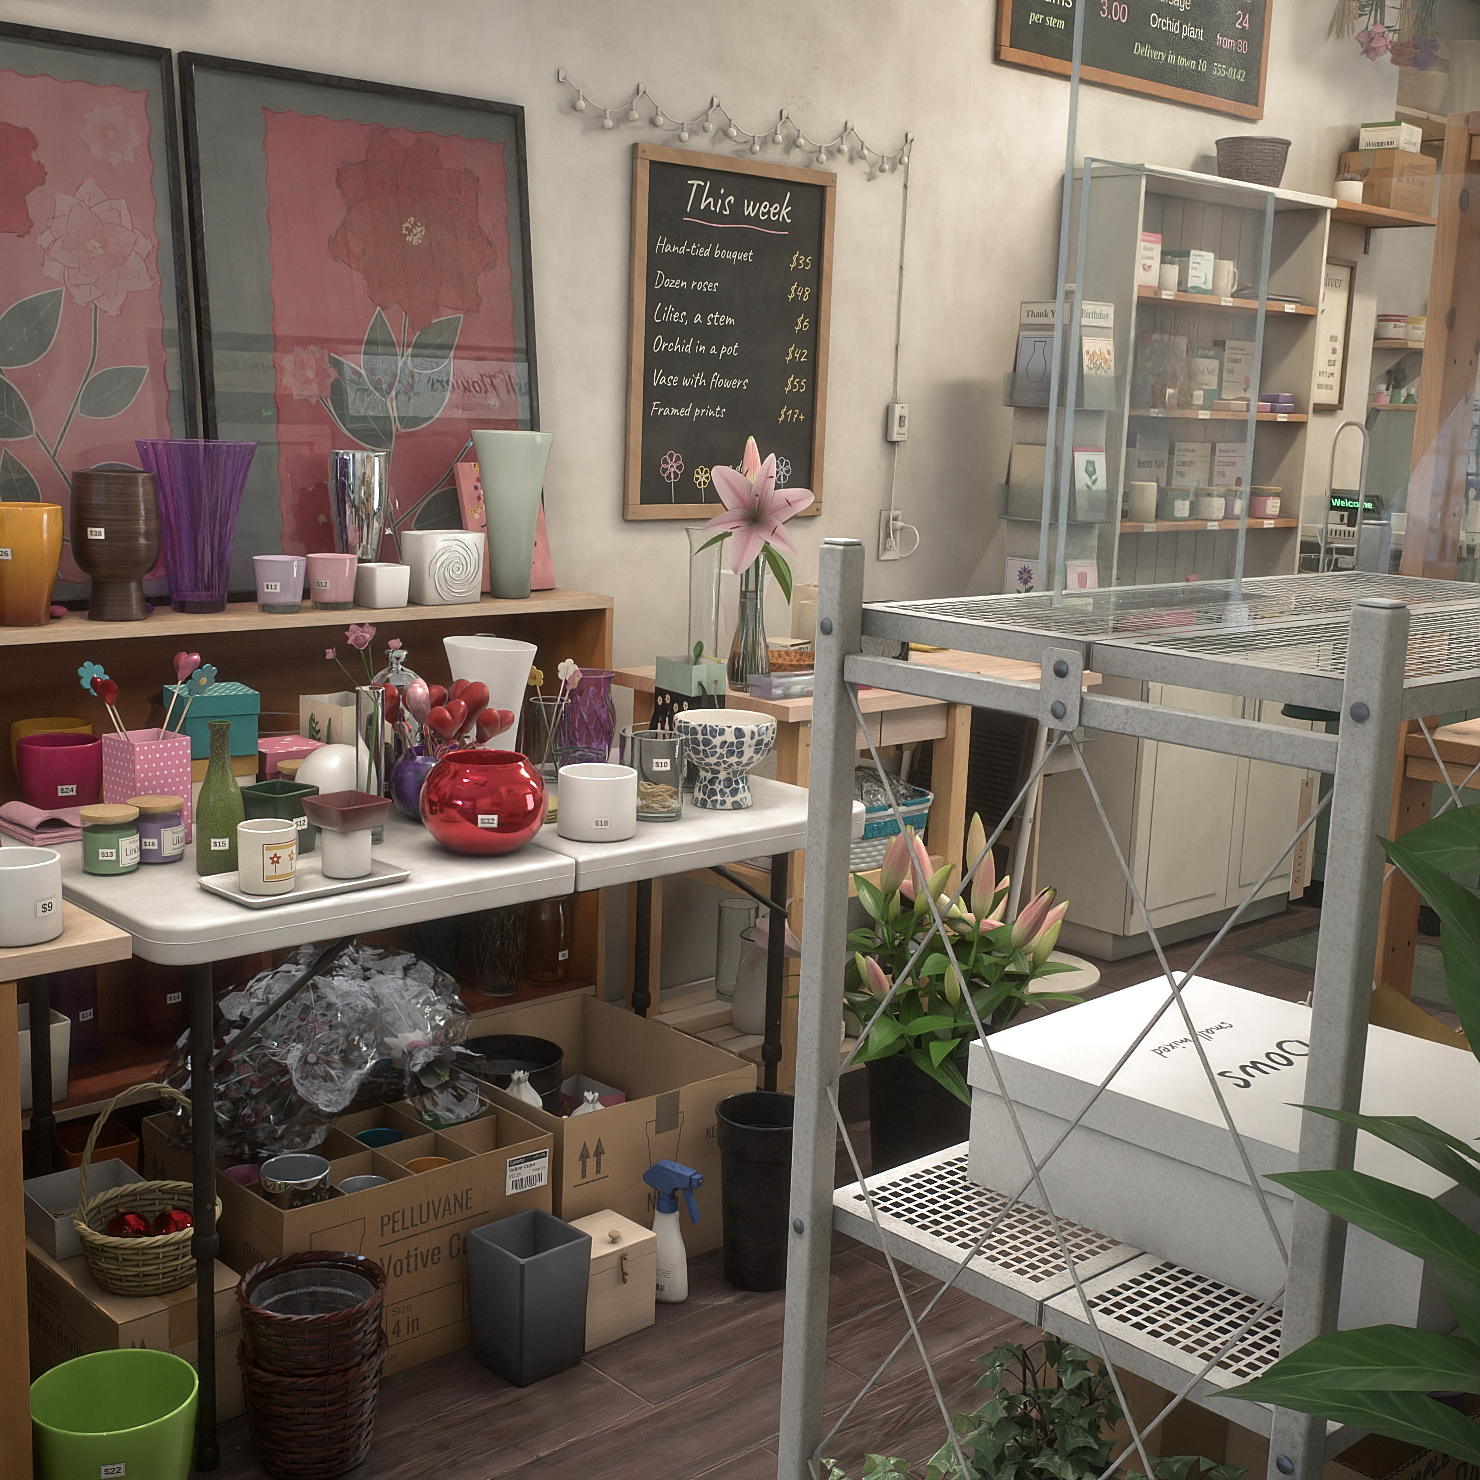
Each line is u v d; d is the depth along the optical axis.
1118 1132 1.198
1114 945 4.748
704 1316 2.843
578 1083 3.397
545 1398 2.595
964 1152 1.344
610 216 3.682
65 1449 2.152
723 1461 2.461
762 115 3.908
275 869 2.313
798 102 3.970
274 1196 2.527
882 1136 3.218
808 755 3.325
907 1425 2.562
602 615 3.444
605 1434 2.511
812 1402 1.261
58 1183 2.674
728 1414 2.572
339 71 3.239
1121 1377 1.343
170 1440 2.199
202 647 3.214
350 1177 2.712
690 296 3.843
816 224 4.050
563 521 3.723
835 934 1.202
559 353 3.651
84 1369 2.315
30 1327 2.587
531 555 3.345
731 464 3.993
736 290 3.925
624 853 2.645
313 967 2.366
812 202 4.032
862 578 1.166
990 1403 1.245
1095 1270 1.168
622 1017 3.319
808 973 1.209
